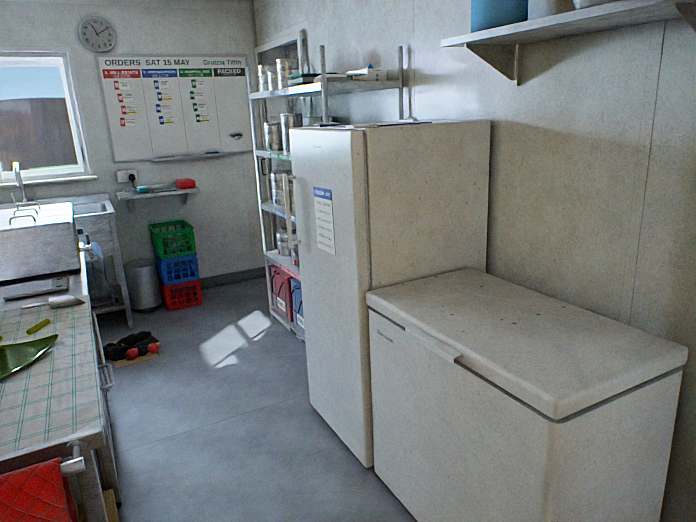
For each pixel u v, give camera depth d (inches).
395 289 76.14
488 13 66.18
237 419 103.71
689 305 59.27
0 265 79.25
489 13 66.11
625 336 57.82
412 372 67.99
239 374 121.53
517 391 50.32
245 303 166.61
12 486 35.77
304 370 121.91
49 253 82.01
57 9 144.32
